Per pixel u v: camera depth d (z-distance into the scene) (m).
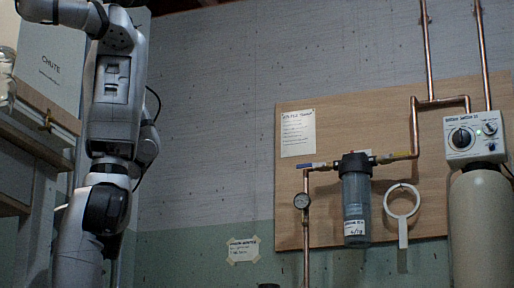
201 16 3.916
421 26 3.478
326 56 3.596
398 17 3.533
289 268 3.328
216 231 3.503
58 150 2.046
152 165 3.732
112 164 1.902
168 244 3.566
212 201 3.559
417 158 3.269
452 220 2.876
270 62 3.689
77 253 1.703
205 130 3.692
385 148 3.333
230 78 3.738
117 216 1.749
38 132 2.652
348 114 3.444
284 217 3.392
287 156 3.478
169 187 3.660
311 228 3.333
